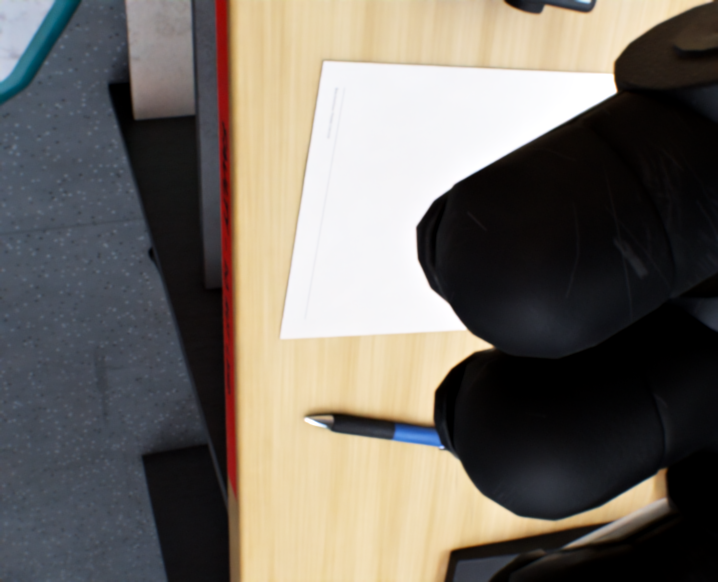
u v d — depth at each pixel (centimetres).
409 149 48.3
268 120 45.3
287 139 46.1
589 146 8.9
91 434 170.5
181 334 93.9
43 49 107.1
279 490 58.3
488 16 45.8
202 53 86.4
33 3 103.9
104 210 148.5
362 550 63.5
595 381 10.2
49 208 145.7
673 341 10.4
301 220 48.6
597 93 49.8
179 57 126.9
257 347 52.1
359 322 53.2
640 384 10.3
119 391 167.3
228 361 54.8
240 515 58.8
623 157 8.8
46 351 158.8
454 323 55.2
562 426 10.1
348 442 57.9
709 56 9.1
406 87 46.4
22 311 153.6
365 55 45.0
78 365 162.0
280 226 48.6
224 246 51.1
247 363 52.5
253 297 50.4
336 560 63.3
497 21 46.1
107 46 135.5
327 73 44.8
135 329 161.6
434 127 48.0
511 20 46.3
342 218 49.3
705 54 9.2
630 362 10.4
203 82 87.9
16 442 166.6
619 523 11.7
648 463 10.5
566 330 8.8
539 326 8.8
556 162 8.9
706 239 8.9
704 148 8.8
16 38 105.3
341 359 54.3
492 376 10.5
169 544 160.5
